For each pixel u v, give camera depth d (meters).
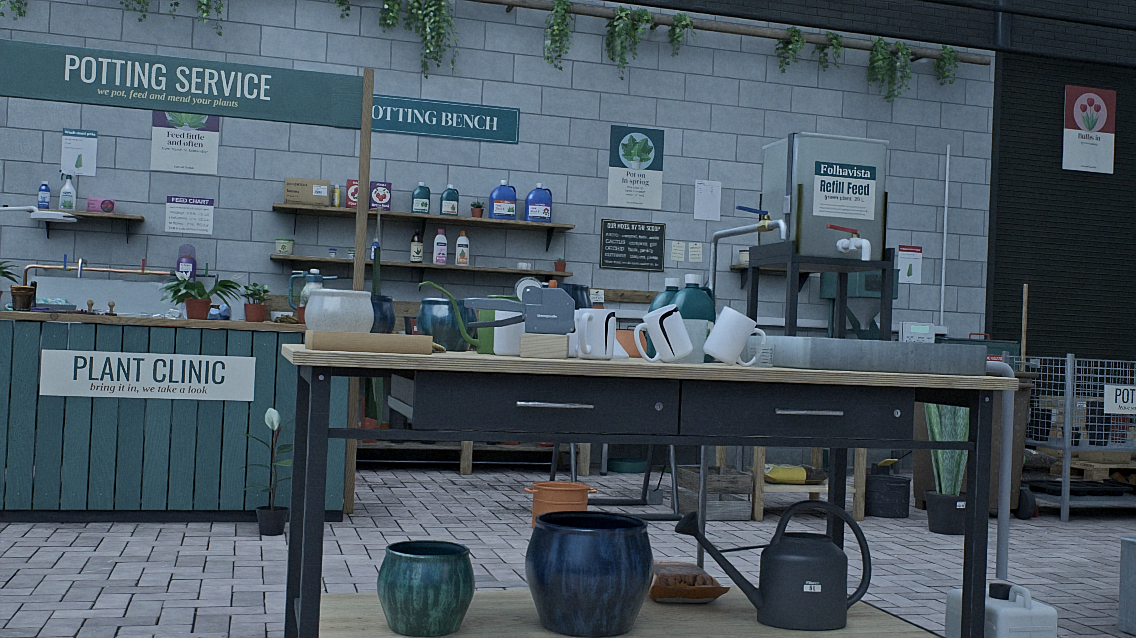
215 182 7.608
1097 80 9.519
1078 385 9.457
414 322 7.307
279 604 3.701
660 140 8.459
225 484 5.155
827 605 2.861
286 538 4.872
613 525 2.924
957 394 2.841
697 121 8.546
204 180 7.589
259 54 7.688
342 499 5.296
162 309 7.496
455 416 2.404
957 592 2.929
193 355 5.116
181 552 4.465
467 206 8.070
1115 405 6.478
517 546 4.916
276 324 5.202
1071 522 6.401
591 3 8.324
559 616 2.693
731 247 8.617
